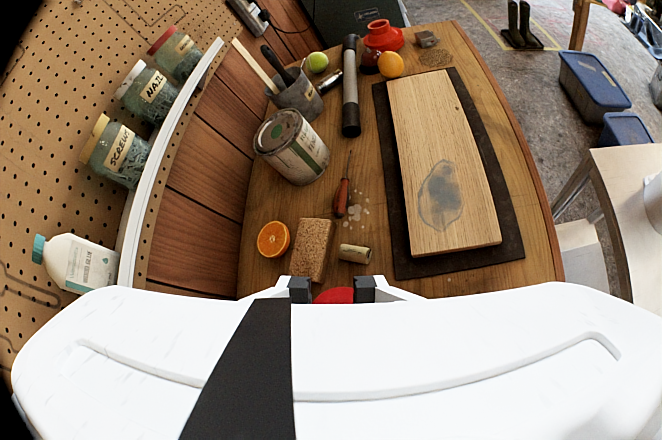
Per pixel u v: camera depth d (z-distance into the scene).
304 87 0.504
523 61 1.472
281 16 0.771
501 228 0.362
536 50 1.467
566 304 0.064
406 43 0.588
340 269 0.433
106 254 0.174
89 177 0.189
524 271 0.332
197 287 0.397
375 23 0.560
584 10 0.771
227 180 0.515
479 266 0.356
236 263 0.513
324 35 1.134
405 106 0.476
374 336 0.057
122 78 0.218
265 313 0.057
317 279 0.410
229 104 0.524
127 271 0.186
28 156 0.077
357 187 0.475
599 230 0.977
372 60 0.548
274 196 0.539
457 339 0.054
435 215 0.385
